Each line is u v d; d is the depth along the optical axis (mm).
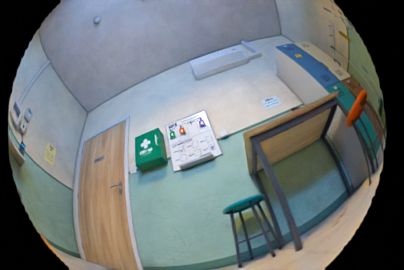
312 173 1132
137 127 2127
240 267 692
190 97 2149
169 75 2657
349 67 1206
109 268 986
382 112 579
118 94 2884
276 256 604
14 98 738
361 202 297
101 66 2369
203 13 2144
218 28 2396
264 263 564
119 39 2133
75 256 995
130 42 2238
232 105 1856
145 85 2716
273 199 1146
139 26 2076
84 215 1526
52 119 1834
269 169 781
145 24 2080
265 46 2444
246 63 2265
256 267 545
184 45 2529
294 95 1669
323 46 1595
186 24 2247
